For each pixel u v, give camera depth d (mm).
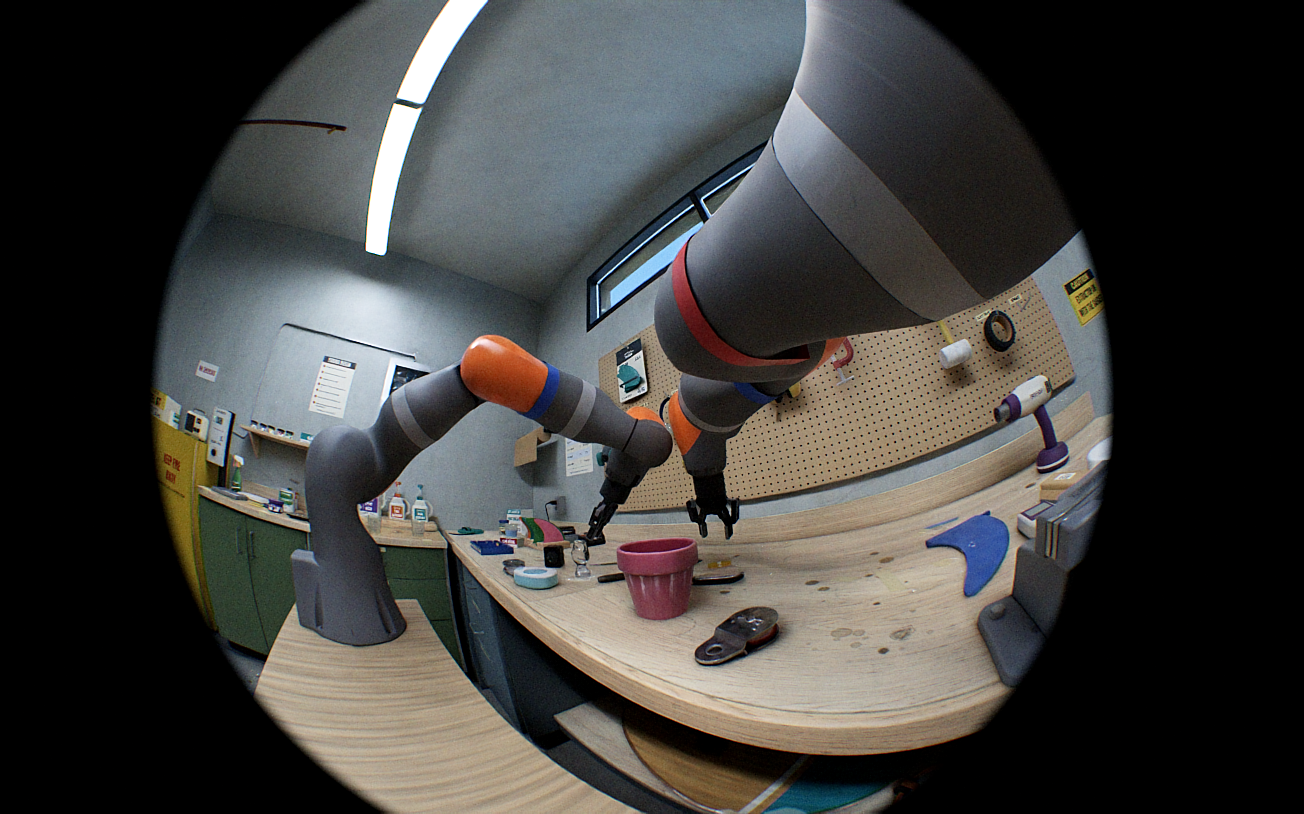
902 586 191
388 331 1531
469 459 1787
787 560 514
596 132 1184
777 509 779
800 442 753
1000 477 228
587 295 1996
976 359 335
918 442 470
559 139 1194
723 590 432
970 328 349
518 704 495
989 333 270
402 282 1672
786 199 83
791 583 375
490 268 2165
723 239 132
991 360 290
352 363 1268
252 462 487
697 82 842
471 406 520
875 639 129
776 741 74
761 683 143
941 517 313
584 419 560
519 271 2278
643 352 1373
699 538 934
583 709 585
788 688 122
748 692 135
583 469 1598
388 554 805
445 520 1501
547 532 1086
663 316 215
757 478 836
